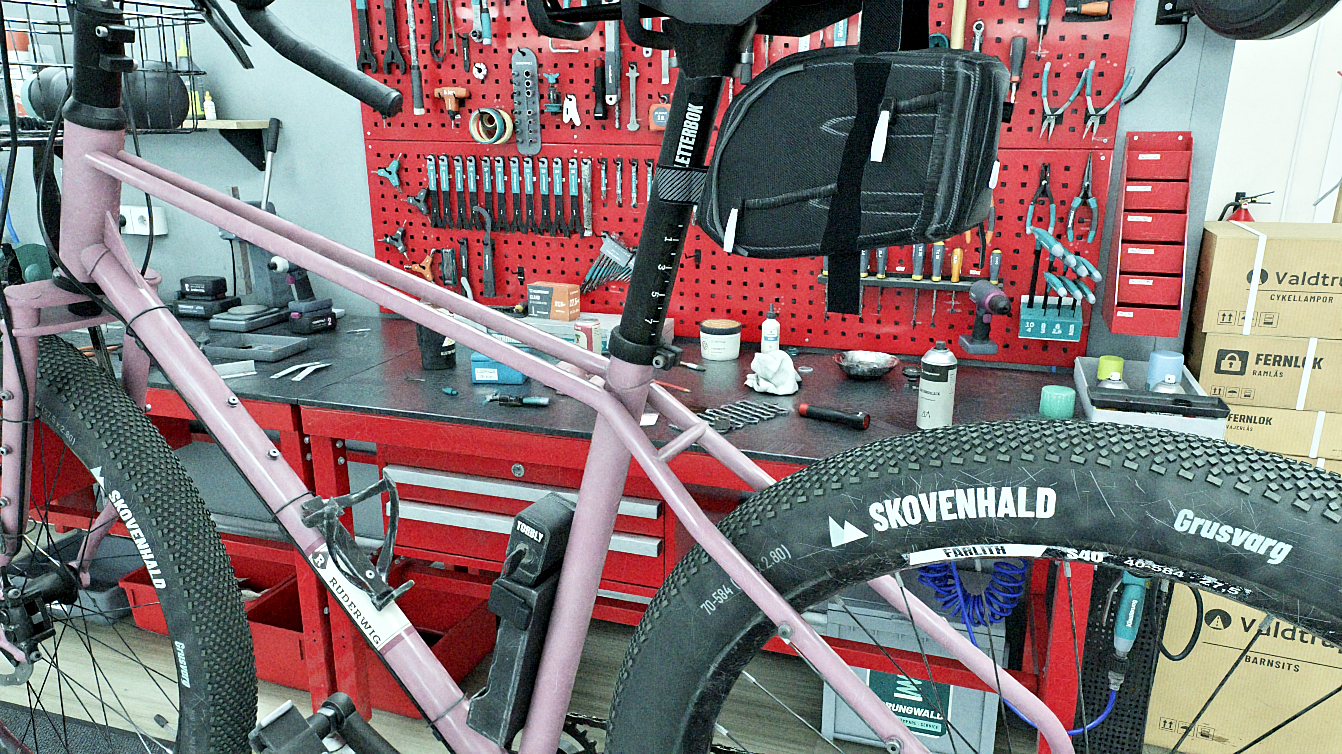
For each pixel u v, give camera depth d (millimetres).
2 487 954
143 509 931
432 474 1967
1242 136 4293
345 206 2729
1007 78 535
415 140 2580
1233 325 1968
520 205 2529
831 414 1825
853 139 513
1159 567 525
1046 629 2054
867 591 2247
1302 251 1895
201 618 946
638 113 2356
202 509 968
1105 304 2093
